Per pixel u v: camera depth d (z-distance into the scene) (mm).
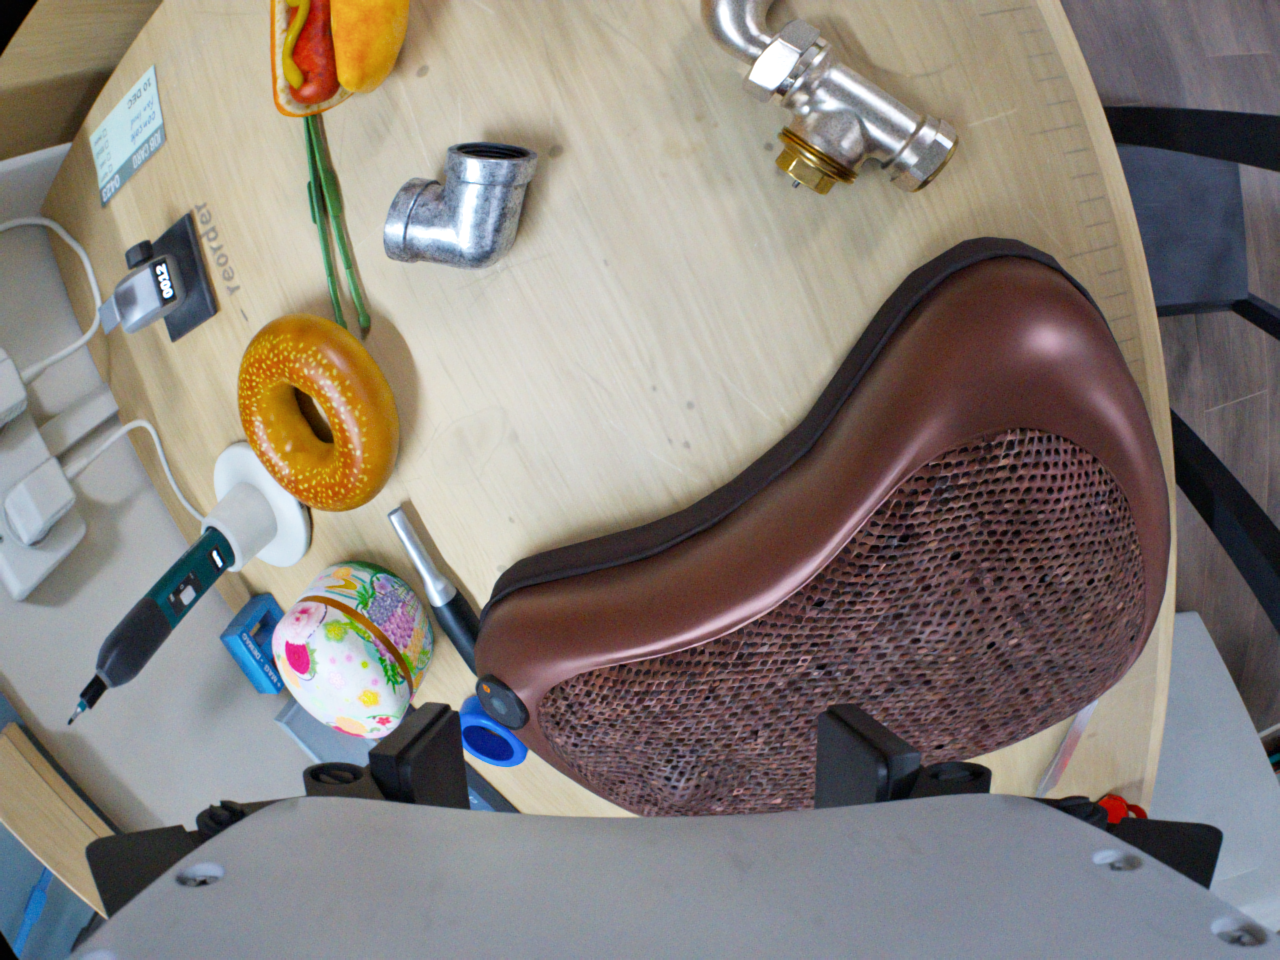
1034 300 174
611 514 304
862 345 229
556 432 286
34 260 239
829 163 192
